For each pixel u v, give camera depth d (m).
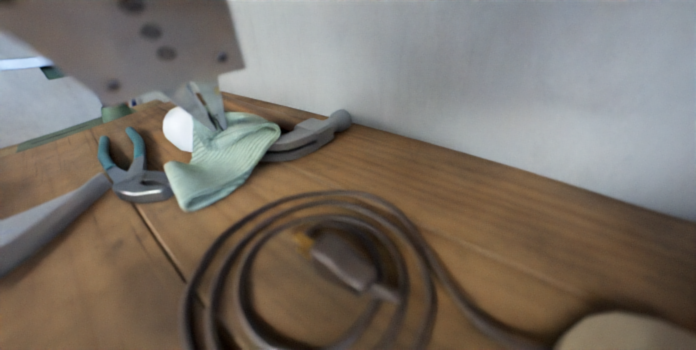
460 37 0.214
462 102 0.244
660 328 0.088
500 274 0.136
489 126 0.239
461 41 0.215
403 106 0.290
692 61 0.129
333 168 0.241
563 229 0.161
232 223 0.181
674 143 0.151
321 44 0.314
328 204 0.194
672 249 0.137
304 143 0.255
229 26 0.110
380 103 0.307
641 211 0.168
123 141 0.323
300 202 0.200
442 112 0.263
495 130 0.237
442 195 0.201
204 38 0.109
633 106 0.157
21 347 0.103
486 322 0.109
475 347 0.105
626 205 0.176
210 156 0.246
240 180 0.221
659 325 0.090
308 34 0.318
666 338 0.084
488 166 0.235
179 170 0.207
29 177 0.248
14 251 0.143
